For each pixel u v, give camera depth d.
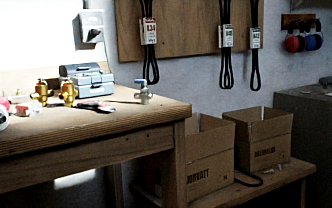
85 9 1.351
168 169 1.052
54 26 1.296
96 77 1.116
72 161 0.838
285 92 2.008
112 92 1.156
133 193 1.563
